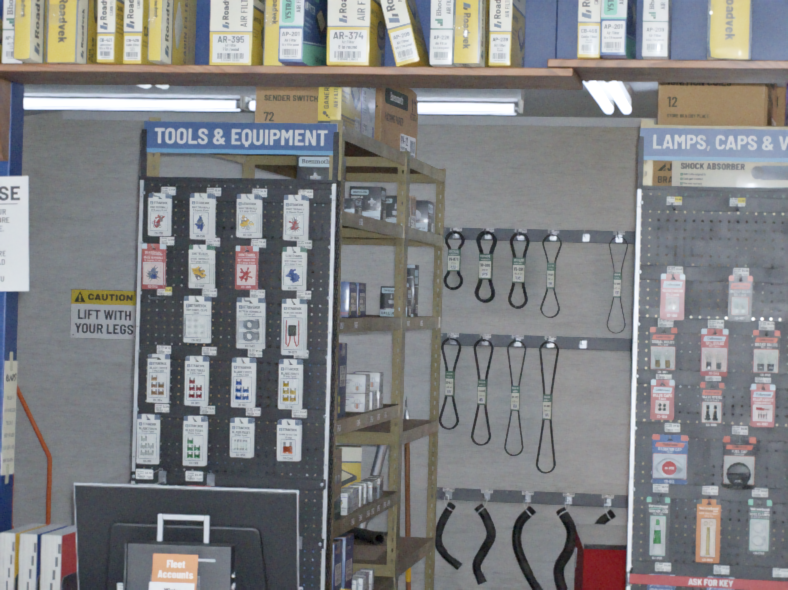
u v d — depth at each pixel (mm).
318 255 6127
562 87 4792
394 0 4627
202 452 6029
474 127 10036
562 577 9854
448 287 9975
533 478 9969
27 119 10429
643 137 5971
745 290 5764
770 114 6807
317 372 6124
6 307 4992
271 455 6145
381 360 10103
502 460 9996
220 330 6176
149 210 6114
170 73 4731
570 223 9951
